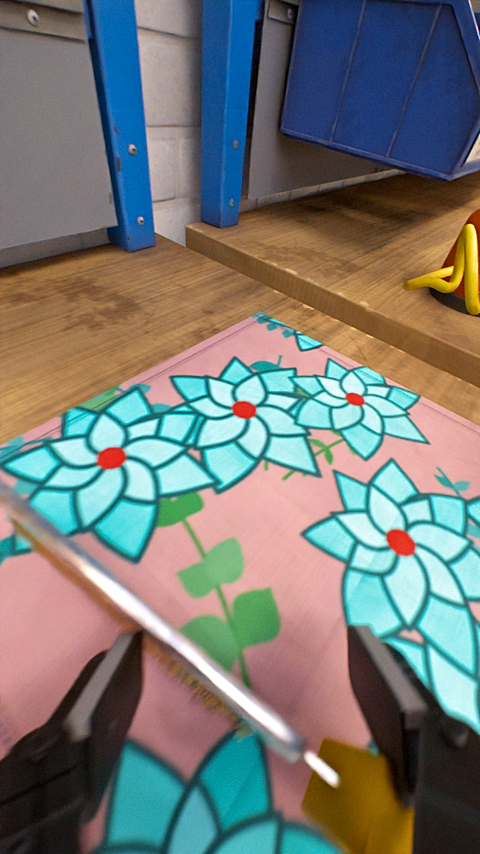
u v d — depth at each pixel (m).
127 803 0.102
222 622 0.138
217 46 0.340
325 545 0.165
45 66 0.241
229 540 0.161
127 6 0.259
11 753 0.066
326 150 0.534
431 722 0.071
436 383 0.268
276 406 0.229
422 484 0.197
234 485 0.183
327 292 0.369
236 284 0.349
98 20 0.251
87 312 0.283
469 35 0.292
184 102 0.404
